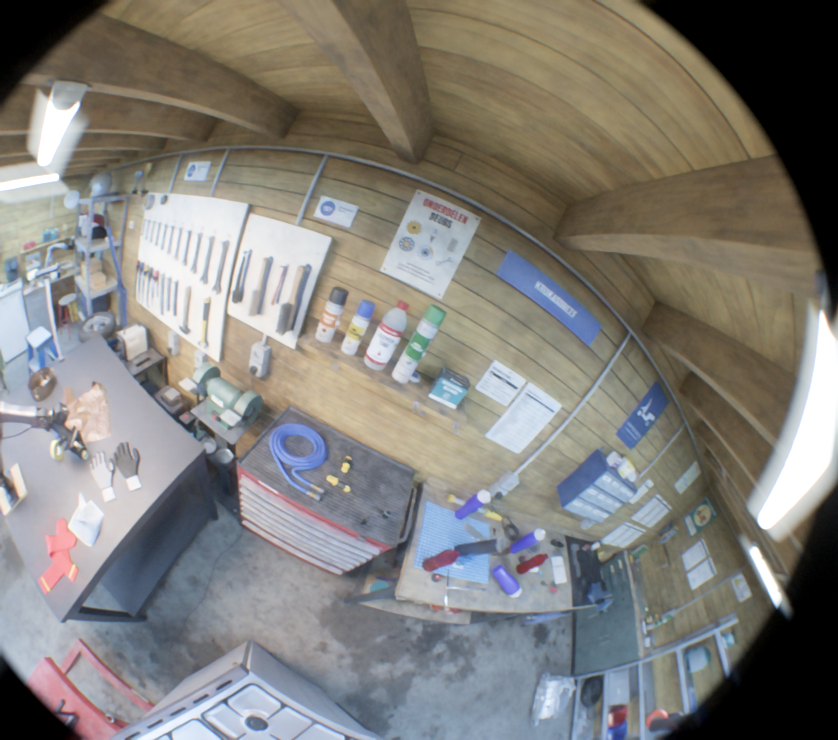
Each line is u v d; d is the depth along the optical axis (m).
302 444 1.096
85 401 0.627
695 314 0.281
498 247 0.719
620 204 0.251
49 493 0.247
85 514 0.338
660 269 0.346
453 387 0.869
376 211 0.771
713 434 0.394
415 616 1.111
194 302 1.114
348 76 0.186
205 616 0.738
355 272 0.898
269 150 0.700
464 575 0.866
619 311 0.637
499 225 0.679
